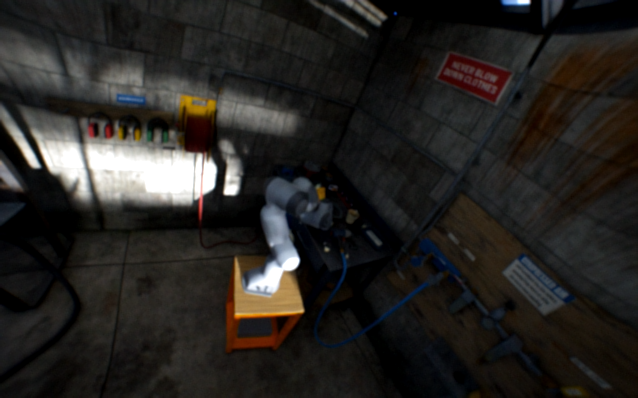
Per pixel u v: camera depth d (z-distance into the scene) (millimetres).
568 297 770
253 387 1263
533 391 842
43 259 1026
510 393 908
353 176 2152
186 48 1249
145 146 1506
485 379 1011
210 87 1479
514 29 1009
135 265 1612
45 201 1329
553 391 729
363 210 1955
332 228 1604
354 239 1589
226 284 1848
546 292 837
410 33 1571
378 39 1777
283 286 1272
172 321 1409
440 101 1400
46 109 1052
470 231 1208
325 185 2100
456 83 1291
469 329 1142
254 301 1127
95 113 1139
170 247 1905
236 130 1778
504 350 884
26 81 960
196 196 1985
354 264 1380
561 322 783
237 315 1045
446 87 1360
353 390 1445
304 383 1395
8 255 1250
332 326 1876
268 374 1371
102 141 1316
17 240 930
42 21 875
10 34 868
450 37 1296
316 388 1388
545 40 623
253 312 1074
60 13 880
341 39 1656
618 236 686
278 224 884
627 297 672
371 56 1860
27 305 1071
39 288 1153
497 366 972
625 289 675
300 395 1315
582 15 805
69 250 1416
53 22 887
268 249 2361
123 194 1625
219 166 1909
